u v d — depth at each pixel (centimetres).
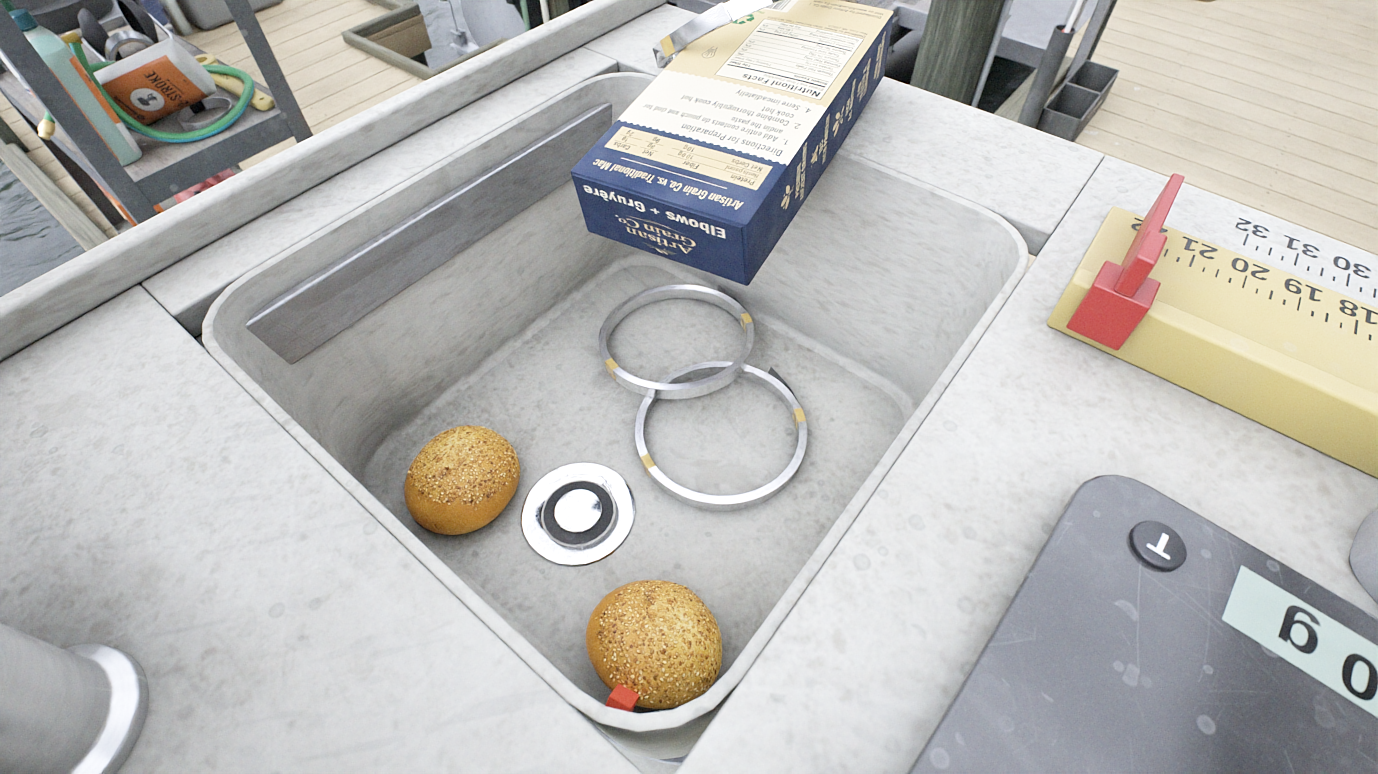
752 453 45.2
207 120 116.0
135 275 32.5
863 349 48.3
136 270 32.5
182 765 19.5
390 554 23.8
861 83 38.7
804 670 21.3
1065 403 27.9
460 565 40.3
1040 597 20.9
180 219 33.0
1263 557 21.6
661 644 32.5
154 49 110.0
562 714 20.5
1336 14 266.2
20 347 30.0
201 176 115.6
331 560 23.7
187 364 29.6
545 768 19.5
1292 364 25.3
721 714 20.5
